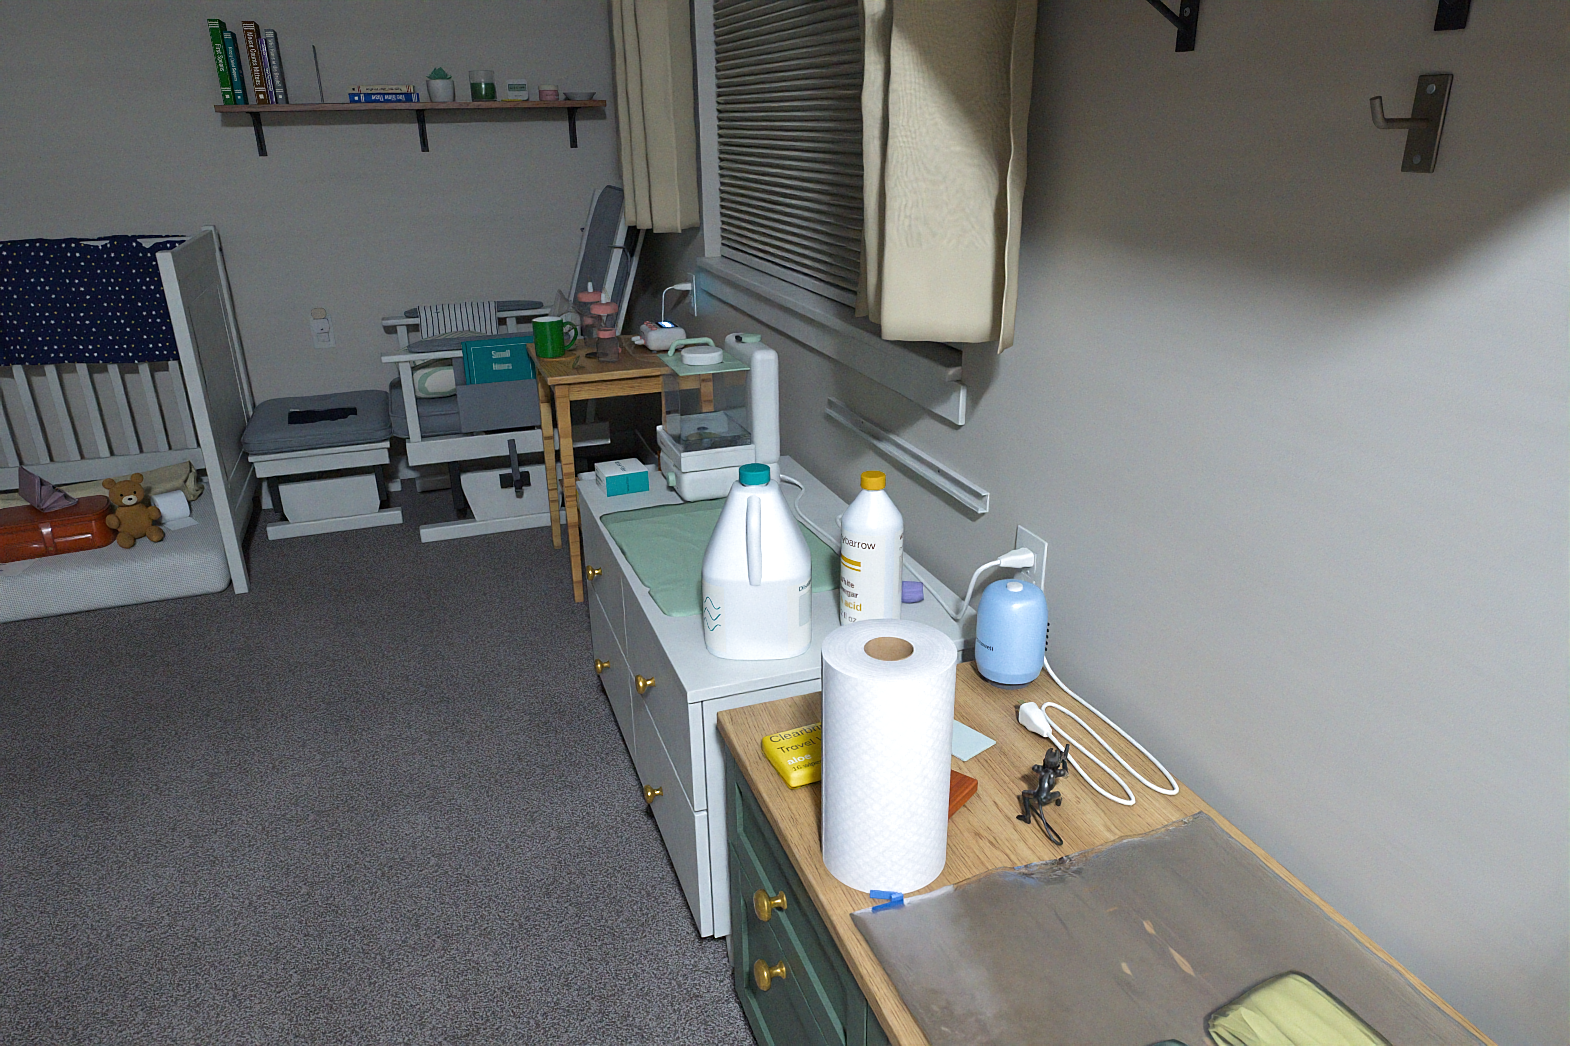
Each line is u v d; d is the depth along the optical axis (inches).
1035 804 43.53
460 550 123.30
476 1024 58.69
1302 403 37.08
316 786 79.93
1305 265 36.10
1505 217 29.29
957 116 48.09
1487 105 29.32
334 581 115.51
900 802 37.06
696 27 100.20
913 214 49.85
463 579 115.52
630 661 69.69
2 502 116.64
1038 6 48.43
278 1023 58.90
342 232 134.75
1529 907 31.50
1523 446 29.73
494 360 117.31
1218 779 44.13
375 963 63.04
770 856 46.82
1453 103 30.25
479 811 76.79
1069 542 52.25
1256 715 41.45
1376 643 35.50
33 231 123.49
